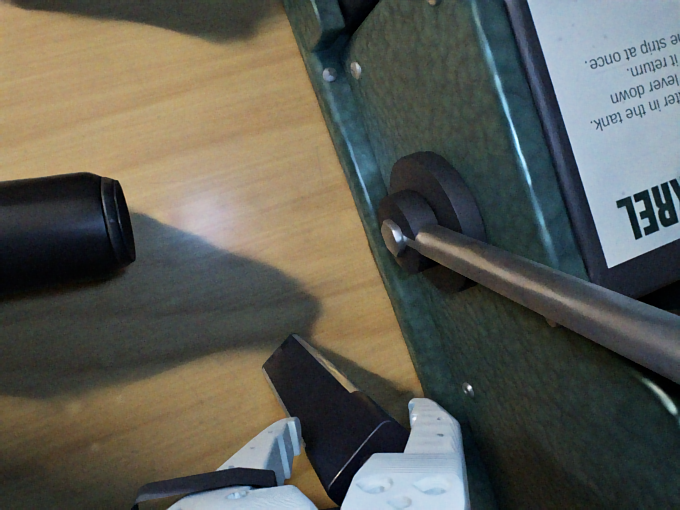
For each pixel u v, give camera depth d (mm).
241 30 264
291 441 162
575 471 194
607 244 165
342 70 257
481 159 174
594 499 189
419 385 297
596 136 163
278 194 272
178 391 262
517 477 246
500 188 170
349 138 259
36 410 245
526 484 240
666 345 102
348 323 284
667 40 169
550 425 199
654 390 141
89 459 252
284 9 270
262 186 270
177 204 259
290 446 159
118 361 254
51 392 246
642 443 153
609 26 163
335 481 140
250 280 270
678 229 172
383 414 149
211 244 264
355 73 238
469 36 156
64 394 248
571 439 188
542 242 161
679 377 100
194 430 264
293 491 96
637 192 168
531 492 238
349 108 258
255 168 268
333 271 281
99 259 184
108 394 253
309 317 279
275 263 273
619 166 165
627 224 167
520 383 208
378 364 290
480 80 159
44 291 244
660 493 154
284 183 273
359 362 287
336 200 280
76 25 244
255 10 266
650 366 106
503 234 179
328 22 226
